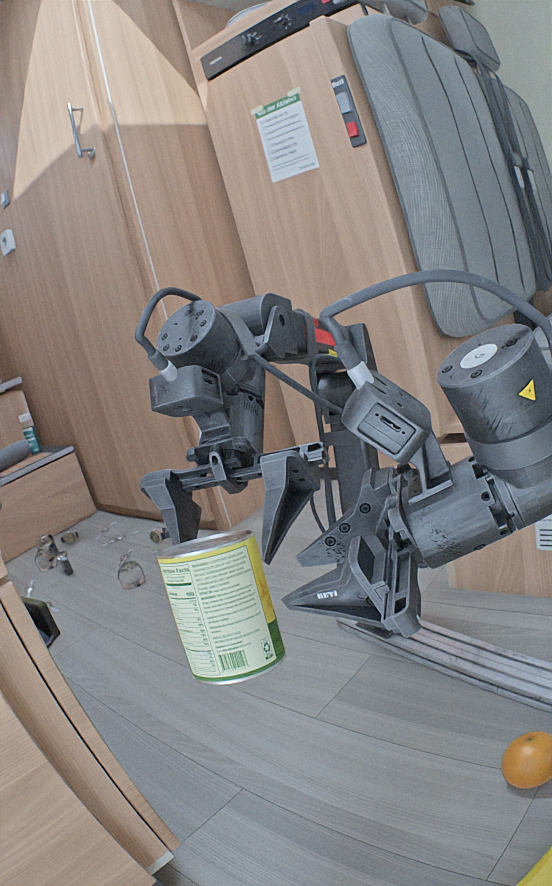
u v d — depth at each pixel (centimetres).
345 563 31.3
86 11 105.6
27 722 34.3
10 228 163.4
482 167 82.3
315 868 44.3
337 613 34.0
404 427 30.3
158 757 67.5
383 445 30.9
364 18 65.1
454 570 89.6
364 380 31.2
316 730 67.2
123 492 166.5
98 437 164.3
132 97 119.6
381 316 126.2
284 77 115.1
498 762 51.9
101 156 118.4
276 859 46.6
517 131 107.4
